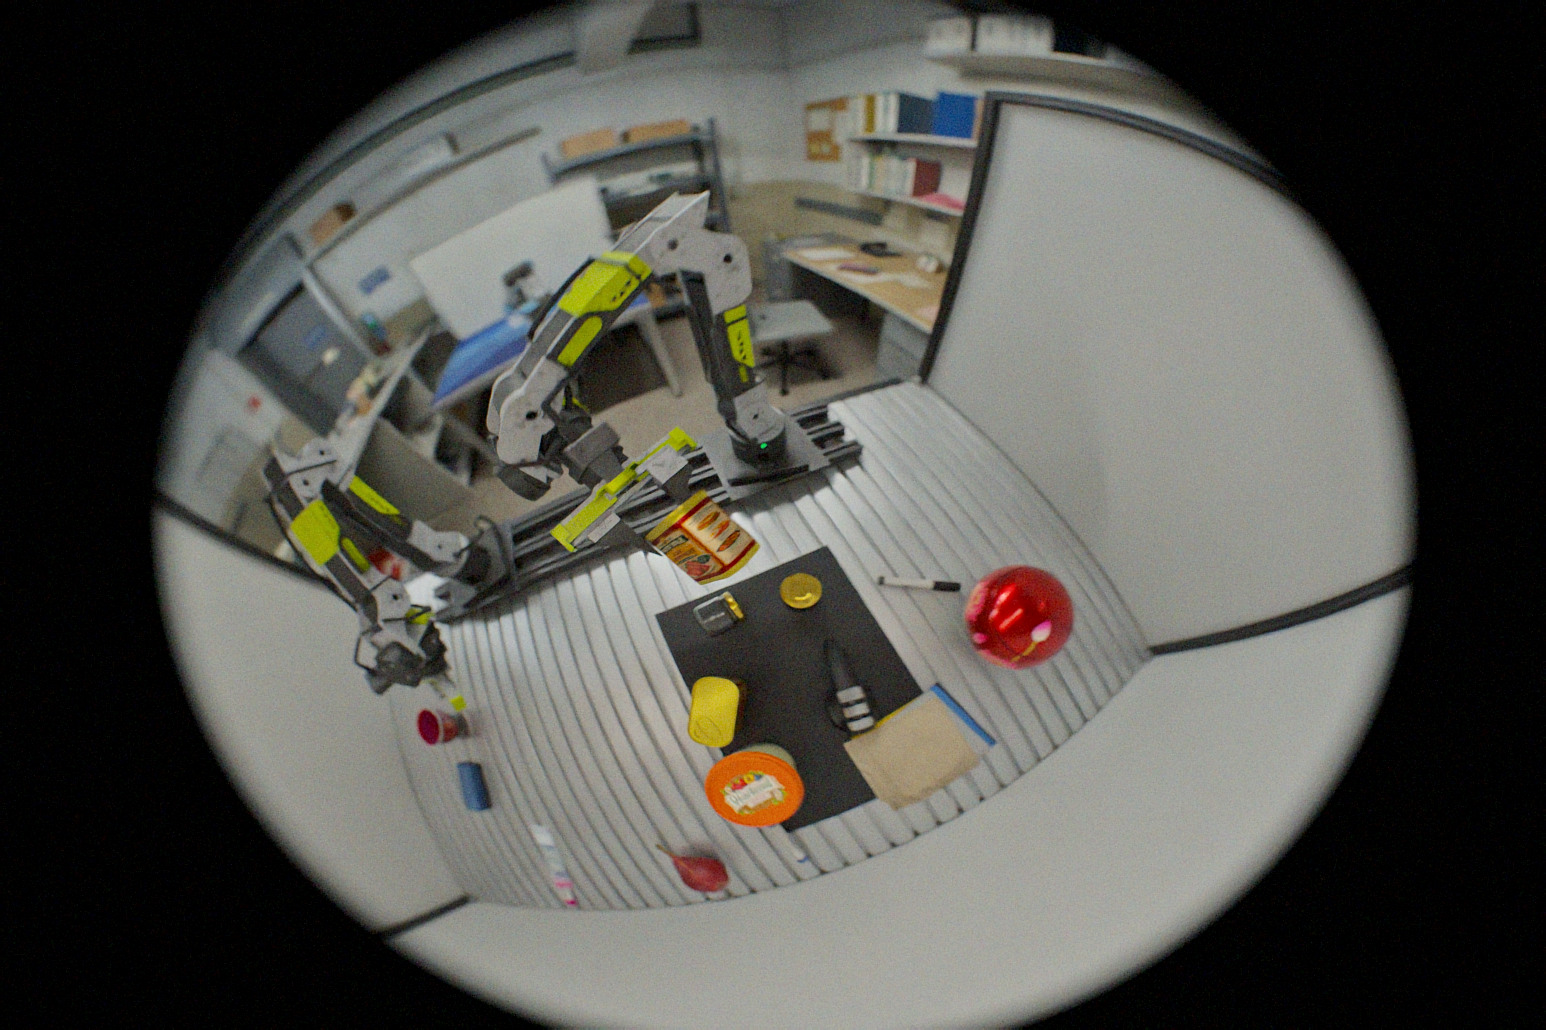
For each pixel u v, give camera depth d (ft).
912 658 1.560
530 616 1.724
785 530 1.974
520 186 3.730
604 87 2.163
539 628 1.687
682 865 0.941
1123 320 0.935
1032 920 0.279
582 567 1.876
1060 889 0.350
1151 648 1.350
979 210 1.157
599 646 1.641
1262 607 0.646
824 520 1.963
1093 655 1.441
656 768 1.315
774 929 0.608
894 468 2.122
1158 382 0.939
